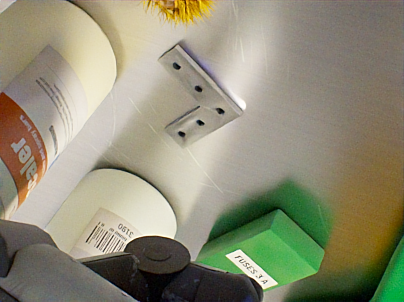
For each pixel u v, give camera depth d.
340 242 0.486
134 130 0.493
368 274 0.497
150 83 0.457
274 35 0.396
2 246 0.183
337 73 0.396
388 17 0.361
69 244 0.470
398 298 0.470
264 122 0.441
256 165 0.469
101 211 0.492
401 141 0.409
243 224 0.514
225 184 0.493
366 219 0.462
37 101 0.385
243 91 0.431
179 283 0.248
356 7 0.364
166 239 0.266
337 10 0.370
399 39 0.366
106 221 0.487
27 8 0.423
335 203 0.463
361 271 0.498
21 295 0.178
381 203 0.447
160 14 0.417
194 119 0.457
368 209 0.455
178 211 0.534
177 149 0.489
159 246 0.260
